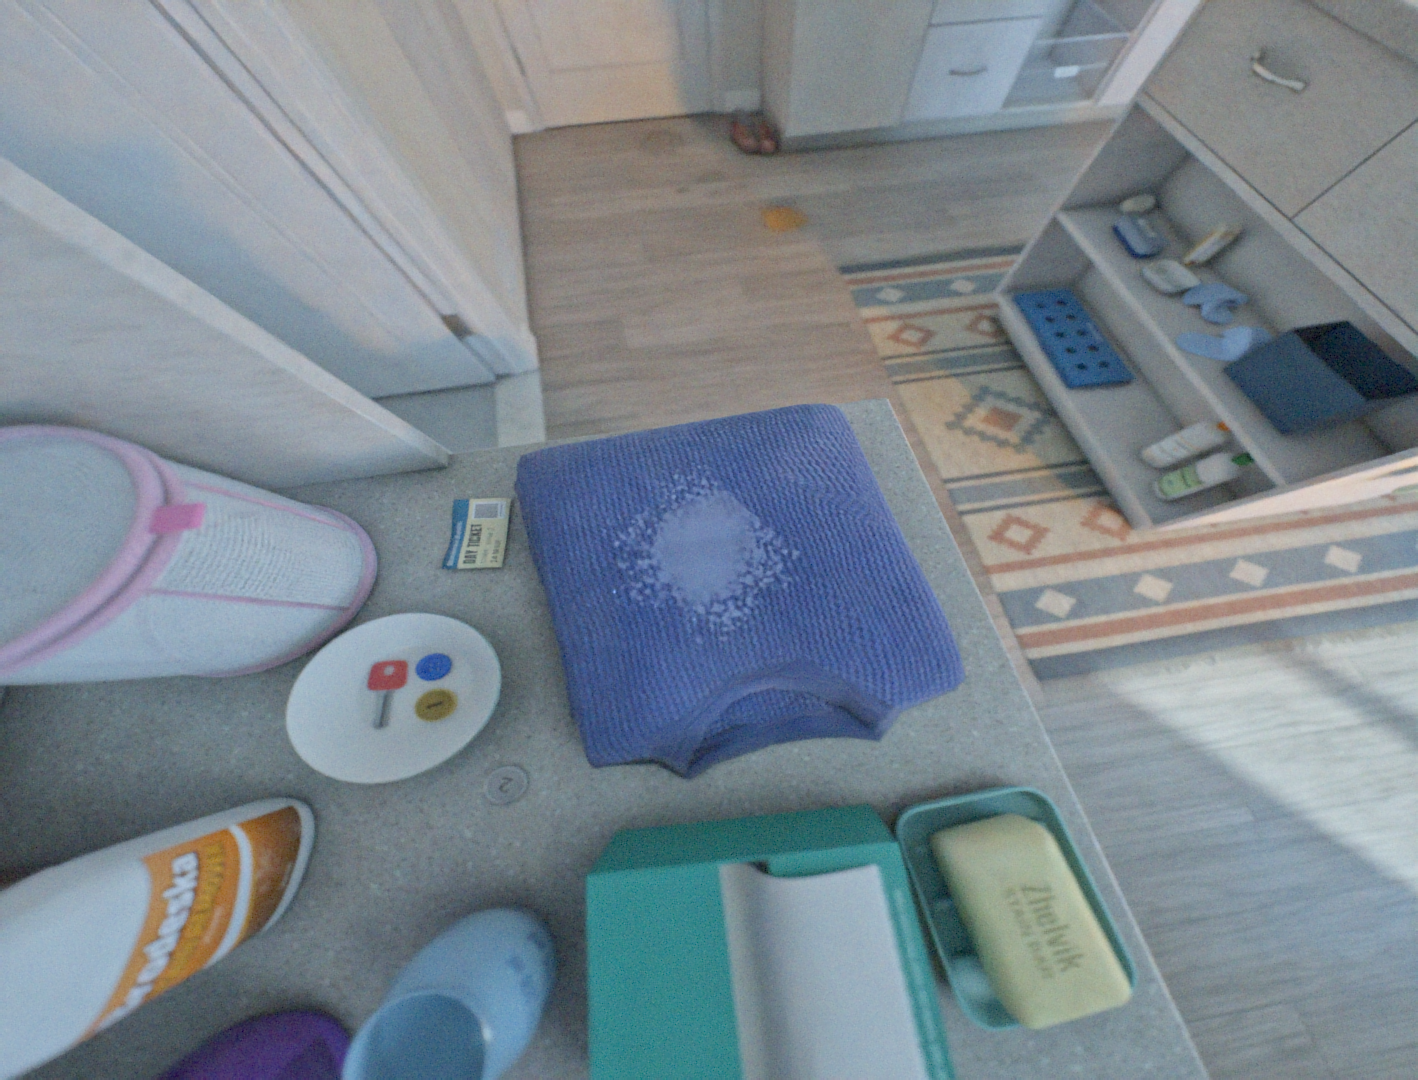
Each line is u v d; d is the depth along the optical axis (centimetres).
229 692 27.5
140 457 20.1
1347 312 91.3
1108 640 114.9
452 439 141.3
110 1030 21.6
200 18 65.6
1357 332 85.8
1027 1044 21.1
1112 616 117.3
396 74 104.7
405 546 31.2
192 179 81.4
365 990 22.0
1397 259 67.5
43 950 15.2
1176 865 96.8
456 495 32.7
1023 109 194.1
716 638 25.5
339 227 93.4
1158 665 112.5
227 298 104.9
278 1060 19.0
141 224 87.1
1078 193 116.0
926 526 31.4
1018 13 161.1
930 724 26.4
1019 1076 20.6
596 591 25.6
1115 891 23.3
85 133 73.1
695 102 206.3
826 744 26.1
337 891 23.6
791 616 25.8
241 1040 19.8
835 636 25.4
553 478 27.0
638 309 162.4
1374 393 86.2
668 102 204.7
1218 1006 87.9
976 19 160.9
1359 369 87.3
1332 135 70.7
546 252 174.8
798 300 163.4
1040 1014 18.6
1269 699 109.5
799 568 26.4
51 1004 15.2
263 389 22.8
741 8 178.0
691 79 197.8
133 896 17.3
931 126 197.8
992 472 134.3
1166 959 90.7
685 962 18.5
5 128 71.0
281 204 87.6
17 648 16.7
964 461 135.9
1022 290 148.7
